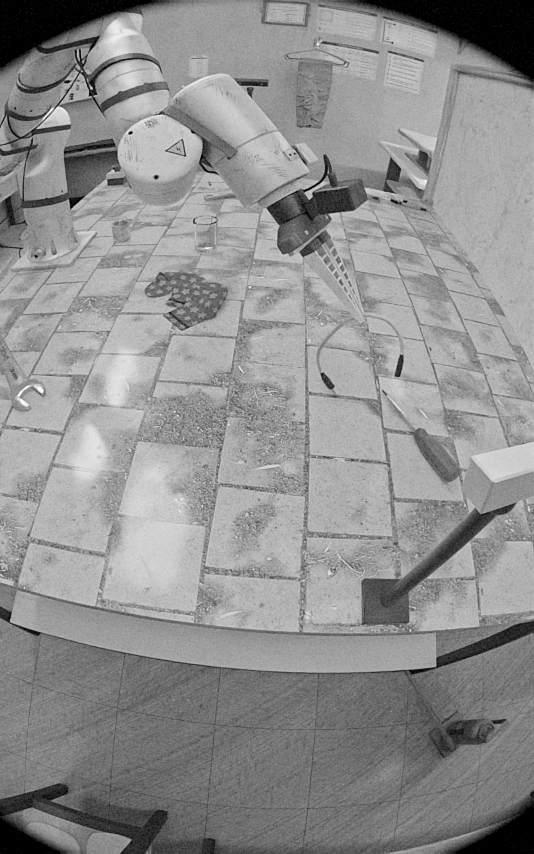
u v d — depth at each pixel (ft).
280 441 2.049
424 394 2.311
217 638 3.363
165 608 1.537
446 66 5.628
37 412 2.068
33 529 1.677
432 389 2.342
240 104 1.204
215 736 3.378
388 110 7.187
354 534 1.778
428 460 2.034
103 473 1.879
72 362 2.303
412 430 2.144
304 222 1.509
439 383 2.379
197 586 1.603
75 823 1.912
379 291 2.930
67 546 1.650
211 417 2.111
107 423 2.051
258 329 2.542
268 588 1.617
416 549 1.743
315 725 3.517
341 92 6.971
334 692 3.723
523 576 1.656
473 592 1.617
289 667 3.237
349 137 8.042
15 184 5.832
